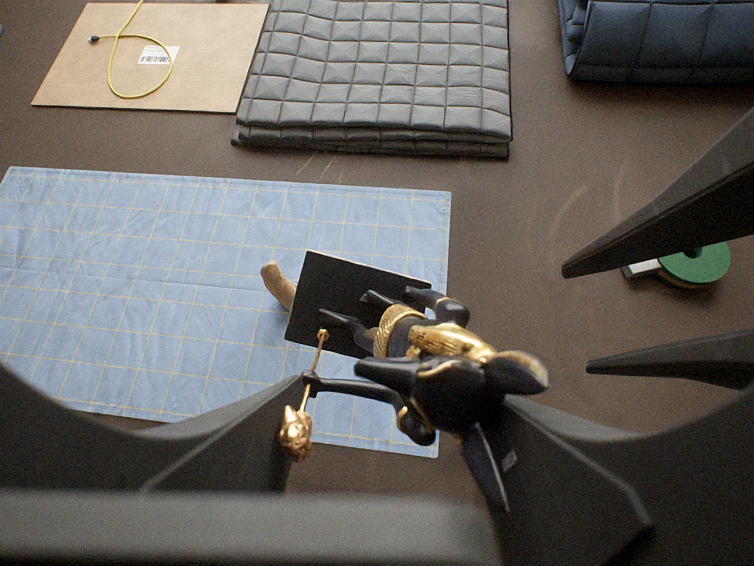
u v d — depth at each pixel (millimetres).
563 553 71
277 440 113
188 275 622
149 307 606
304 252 623
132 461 52
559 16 772
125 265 637
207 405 546
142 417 546
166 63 798
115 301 614
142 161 714
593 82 713
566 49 725
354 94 708
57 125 762
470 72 710
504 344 552
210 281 615
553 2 796
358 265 259
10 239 670
